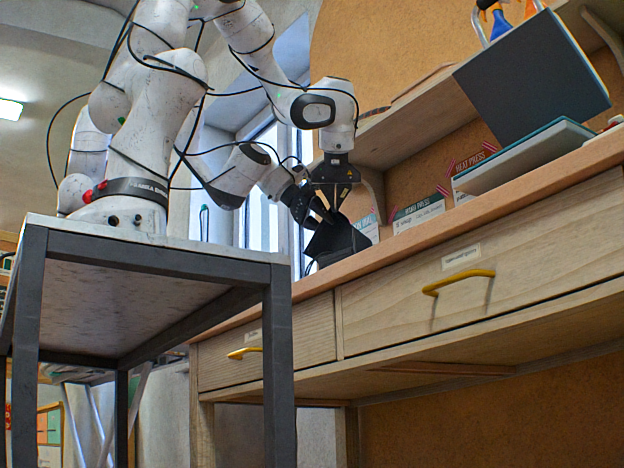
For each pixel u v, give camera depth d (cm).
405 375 132.4
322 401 170.3
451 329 88.7
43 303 108.7
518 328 80.8
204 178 165.7
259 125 322.2
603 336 106.0
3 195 571.6
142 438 323.4
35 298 70.5
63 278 94.3
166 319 120.6
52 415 326.0
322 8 242.1
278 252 278.6
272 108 159.2
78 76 401.7
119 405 159.8
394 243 97.8
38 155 501.9
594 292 69.2
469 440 145.0
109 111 107.1
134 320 121.2
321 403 169.9
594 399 118.5
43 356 153.0
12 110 417.4
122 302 108.2
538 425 129.2
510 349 109.4
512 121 110.4
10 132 461.3
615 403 113.8
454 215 88.0
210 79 327.2
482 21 166.1
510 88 107.0
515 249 80.5
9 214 616.7
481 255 85.4
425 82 153.7
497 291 81.8
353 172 159.3
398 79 194.0
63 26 317.4
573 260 72.3
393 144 175.8
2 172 525.4
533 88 104.0
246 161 161.0
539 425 129.0
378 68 203.8
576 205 73.2
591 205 71.3
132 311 114.3
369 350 101.6
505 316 80.2
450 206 166.1
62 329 129.6
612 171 69.2
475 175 98.6
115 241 78.6
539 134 87.8
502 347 106.7
